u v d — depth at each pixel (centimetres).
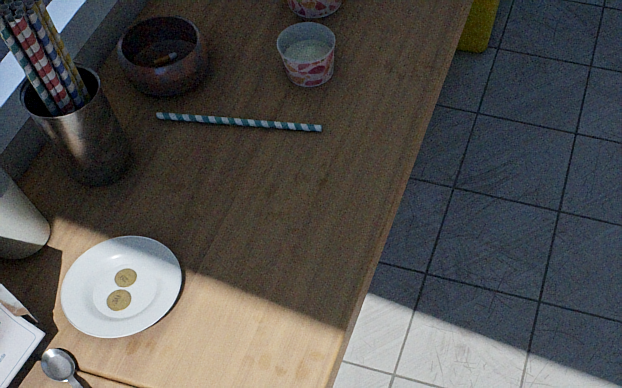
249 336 65.4
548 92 208.9
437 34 86.4
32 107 68.5
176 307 67.1
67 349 64.9
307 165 75.9
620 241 181.3
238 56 84.8
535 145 198.3
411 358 165.0
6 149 73.7
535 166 194.4
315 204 73.2
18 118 75.7
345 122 79.1
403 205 188.1
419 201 188.7
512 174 193.0
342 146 77.2
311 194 73.9
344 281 68.3
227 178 75.1
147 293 67.3
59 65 62.9
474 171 193.8
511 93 208.9
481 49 216.4
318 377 63.2
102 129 69.2
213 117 78.6
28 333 61.8
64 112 67.0
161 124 79.2
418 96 81.0
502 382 161.6
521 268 177.4
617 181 191.4
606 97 207.6
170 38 84.9
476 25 208.3
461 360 164.6
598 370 162.9
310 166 75.8
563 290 174.0
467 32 211.4
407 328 169.3
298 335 65.4
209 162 76.3
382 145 77.2
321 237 71.0
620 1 229.7
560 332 168.0
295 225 71.8
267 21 88.0
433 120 203.6
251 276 68.8
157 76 77.8
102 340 65.4
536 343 166.6
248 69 83.6
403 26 87.2
